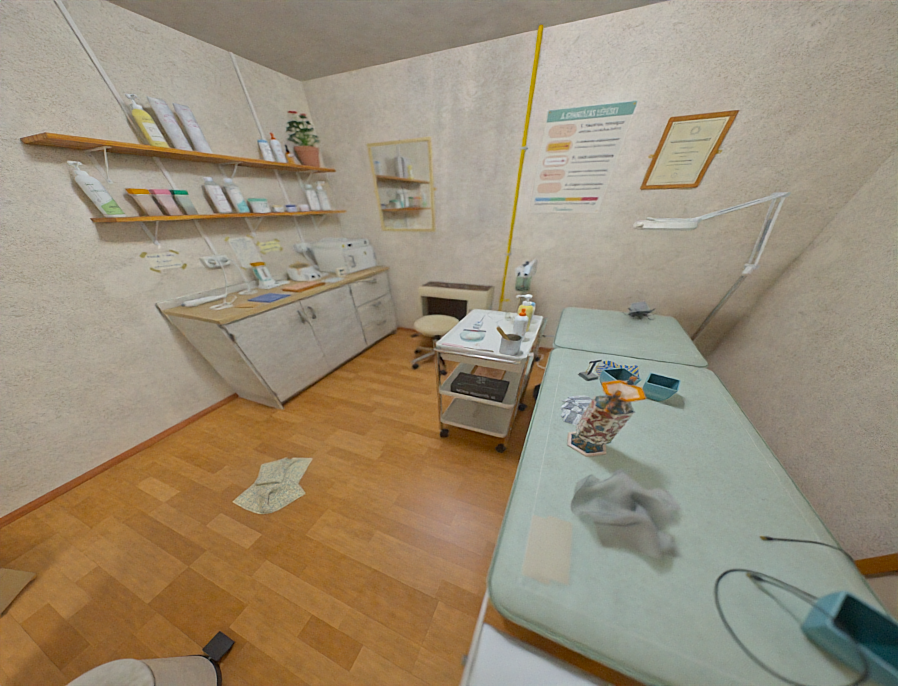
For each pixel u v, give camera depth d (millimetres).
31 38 917
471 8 1100
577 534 552
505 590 480
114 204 1113
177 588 952
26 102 941
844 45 1017
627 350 1238
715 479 654
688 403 903
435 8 1096
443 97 1517
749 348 1583
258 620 874
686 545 530
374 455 1446
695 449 734
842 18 985
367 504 1208
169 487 1301
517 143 1539
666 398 877
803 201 1311
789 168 1258
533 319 1302
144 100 1171
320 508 1196
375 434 1579
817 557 509
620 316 1594
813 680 379
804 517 573
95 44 1027
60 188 1049
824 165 1218
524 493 640
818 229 1356
